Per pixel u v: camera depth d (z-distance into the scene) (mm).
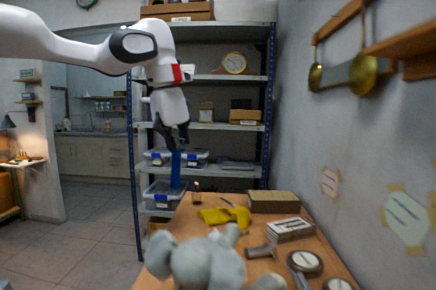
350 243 527
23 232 1898
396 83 385
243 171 1495
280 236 620
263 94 1694
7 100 1889
